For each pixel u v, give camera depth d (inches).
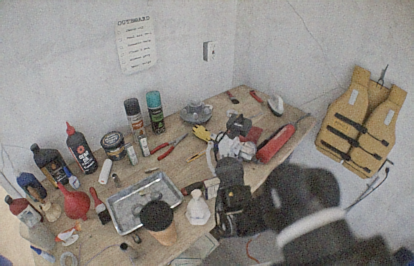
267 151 27.31
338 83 32.87
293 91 42.70
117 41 23.16
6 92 13.71
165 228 14.26
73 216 18.62
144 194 23.21
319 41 31.88
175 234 17.66
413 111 20.86
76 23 17.63
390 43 20.11
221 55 40.73
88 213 19.96
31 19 12.33
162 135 33.26
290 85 42.61
